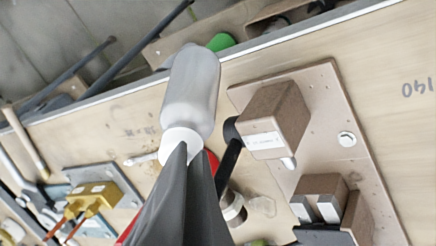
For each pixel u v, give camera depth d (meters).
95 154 0.629
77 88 1.562
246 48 0.369
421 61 0.297
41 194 0.792
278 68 0.361
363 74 0.325
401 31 0.290
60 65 2.053
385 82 0.321
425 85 0.306
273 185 0.469
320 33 0.321
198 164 0.168
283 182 0.443
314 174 0.411
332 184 0.383
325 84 0.338
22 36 2.049
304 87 0.350
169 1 1.467
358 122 0.351
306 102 0.359
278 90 0.344
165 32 1.571
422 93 0.311
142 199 0.642
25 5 1.879
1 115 2.041
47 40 1.970
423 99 0.315
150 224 0.128
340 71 0.334
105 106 0.531
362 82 0.330
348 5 0.318
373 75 0.322
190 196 0.163
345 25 0.307
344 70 0.331
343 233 0.366
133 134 0.542
